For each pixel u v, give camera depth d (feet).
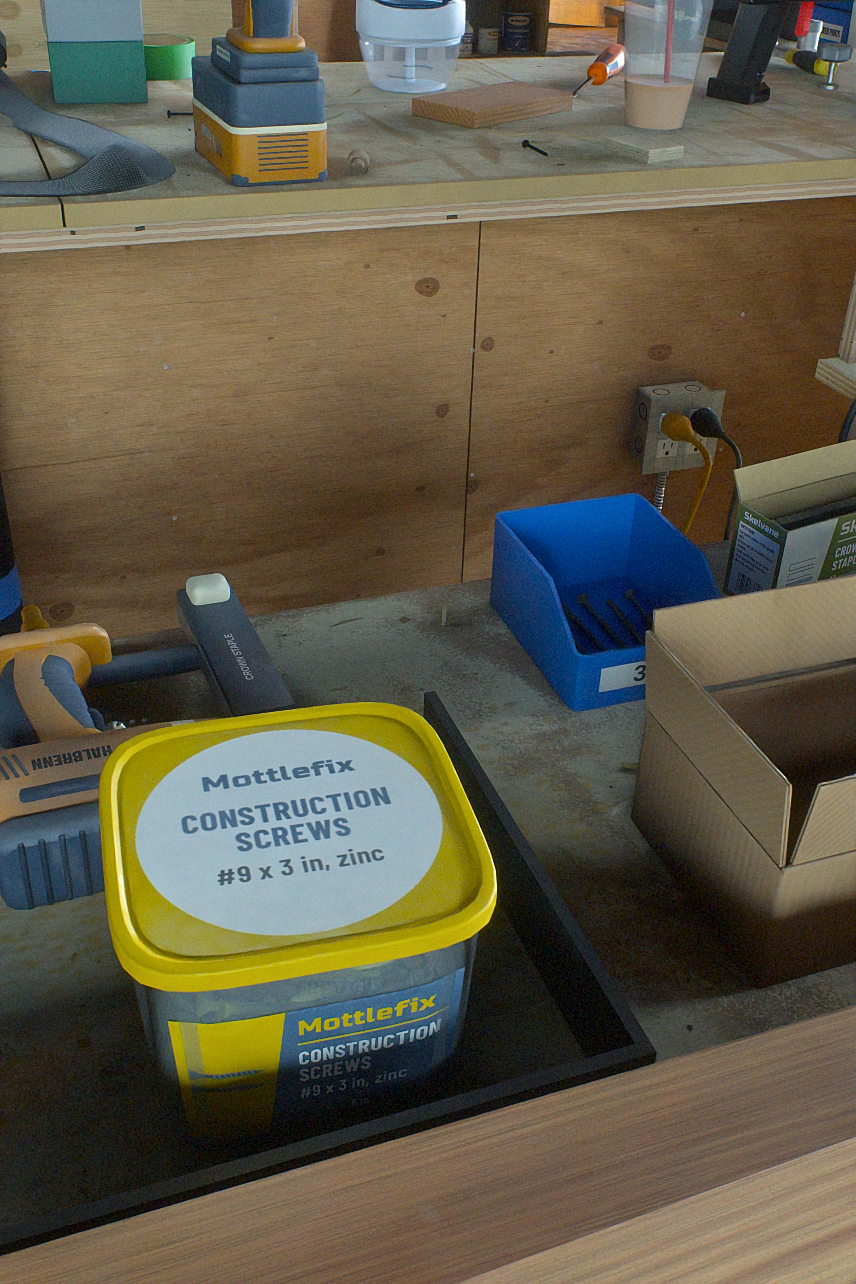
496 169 3.784
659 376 5.871
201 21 8.937
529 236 5.282
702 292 5.713
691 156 4.009
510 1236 1.331
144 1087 1.796
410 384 5.452
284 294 5.051
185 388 5.114
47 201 3.332
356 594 5.928
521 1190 1.375
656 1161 1.410
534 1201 1.365
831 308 6.004
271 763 1.785
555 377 5.682
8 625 4.938
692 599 2.736
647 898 2.141
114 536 5.349
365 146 3.982
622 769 2.427
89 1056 1.837
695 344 5.846
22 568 5.281
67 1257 1.297
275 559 5.678
